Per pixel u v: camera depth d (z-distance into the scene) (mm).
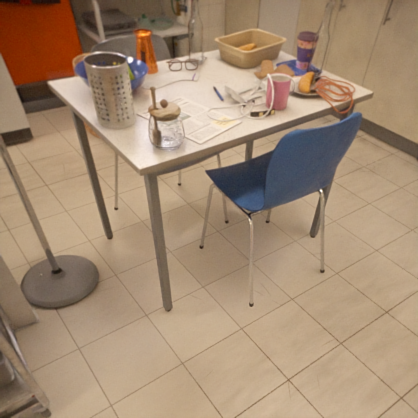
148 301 1735
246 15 3287
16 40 2650
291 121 1343
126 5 3008
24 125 2518
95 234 2027
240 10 3319
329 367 1542
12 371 1227
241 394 1448
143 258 1921
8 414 1257
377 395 1470
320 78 1587
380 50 2508
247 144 2180
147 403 1412
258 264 1924
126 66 1154
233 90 1413
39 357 1525
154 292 1772
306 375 1513
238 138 1244
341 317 1715
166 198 2268
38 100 2870
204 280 1836
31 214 1492
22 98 2835
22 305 1538
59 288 1717
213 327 1650
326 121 3013
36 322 1631
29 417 1366
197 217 2160
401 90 2501
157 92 1444
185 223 2120
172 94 1438
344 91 1498
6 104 2396
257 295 1784
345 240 2072
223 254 1964
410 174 2537
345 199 2327
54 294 1698
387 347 1618
